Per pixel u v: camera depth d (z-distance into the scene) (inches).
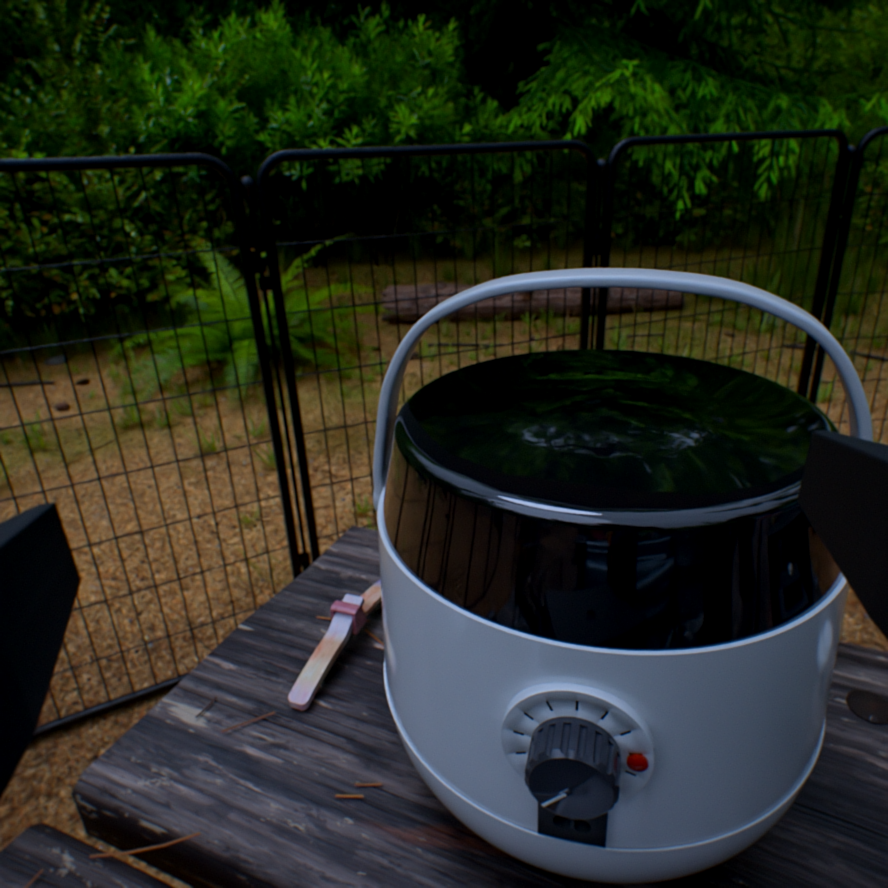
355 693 13.66
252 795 11.65
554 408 9.46
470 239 181.54
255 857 10.69
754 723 7.90
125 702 51.87
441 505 8.03
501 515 7.47
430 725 9.12
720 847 8.58
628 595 7.18
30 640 2.50
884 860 10.50
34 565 2.56
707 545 7.10
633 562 7.10
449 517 7.95
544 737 7.44
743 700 7.68
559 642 7.44
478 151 48.55
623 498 7.38
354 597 14.91
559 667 7.50
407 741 9.88
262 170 43.60
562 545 7.22
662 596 7.17
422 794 11.56
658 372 11.13
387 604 9.65
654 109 141.73
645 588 7.15
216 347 124.88
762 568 7.33
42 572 2.62
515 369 11.50
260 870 10.56
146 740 12.77
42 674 2.56
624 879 8.79
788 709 8.14
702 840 8.40
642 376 10.83
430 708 9.00
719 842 8.52
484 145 48.56
